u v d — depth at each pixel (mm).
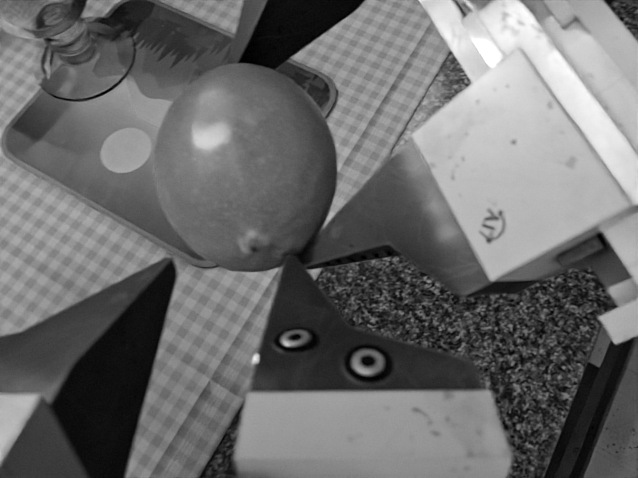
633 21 328
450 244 103
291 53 175
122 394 102
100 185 300
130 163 304
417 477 67
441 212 105
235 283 276
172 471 244
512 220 93
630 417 303
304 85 318
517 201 92
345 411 71
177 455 246
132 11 348
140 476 244
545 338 259
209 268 281
